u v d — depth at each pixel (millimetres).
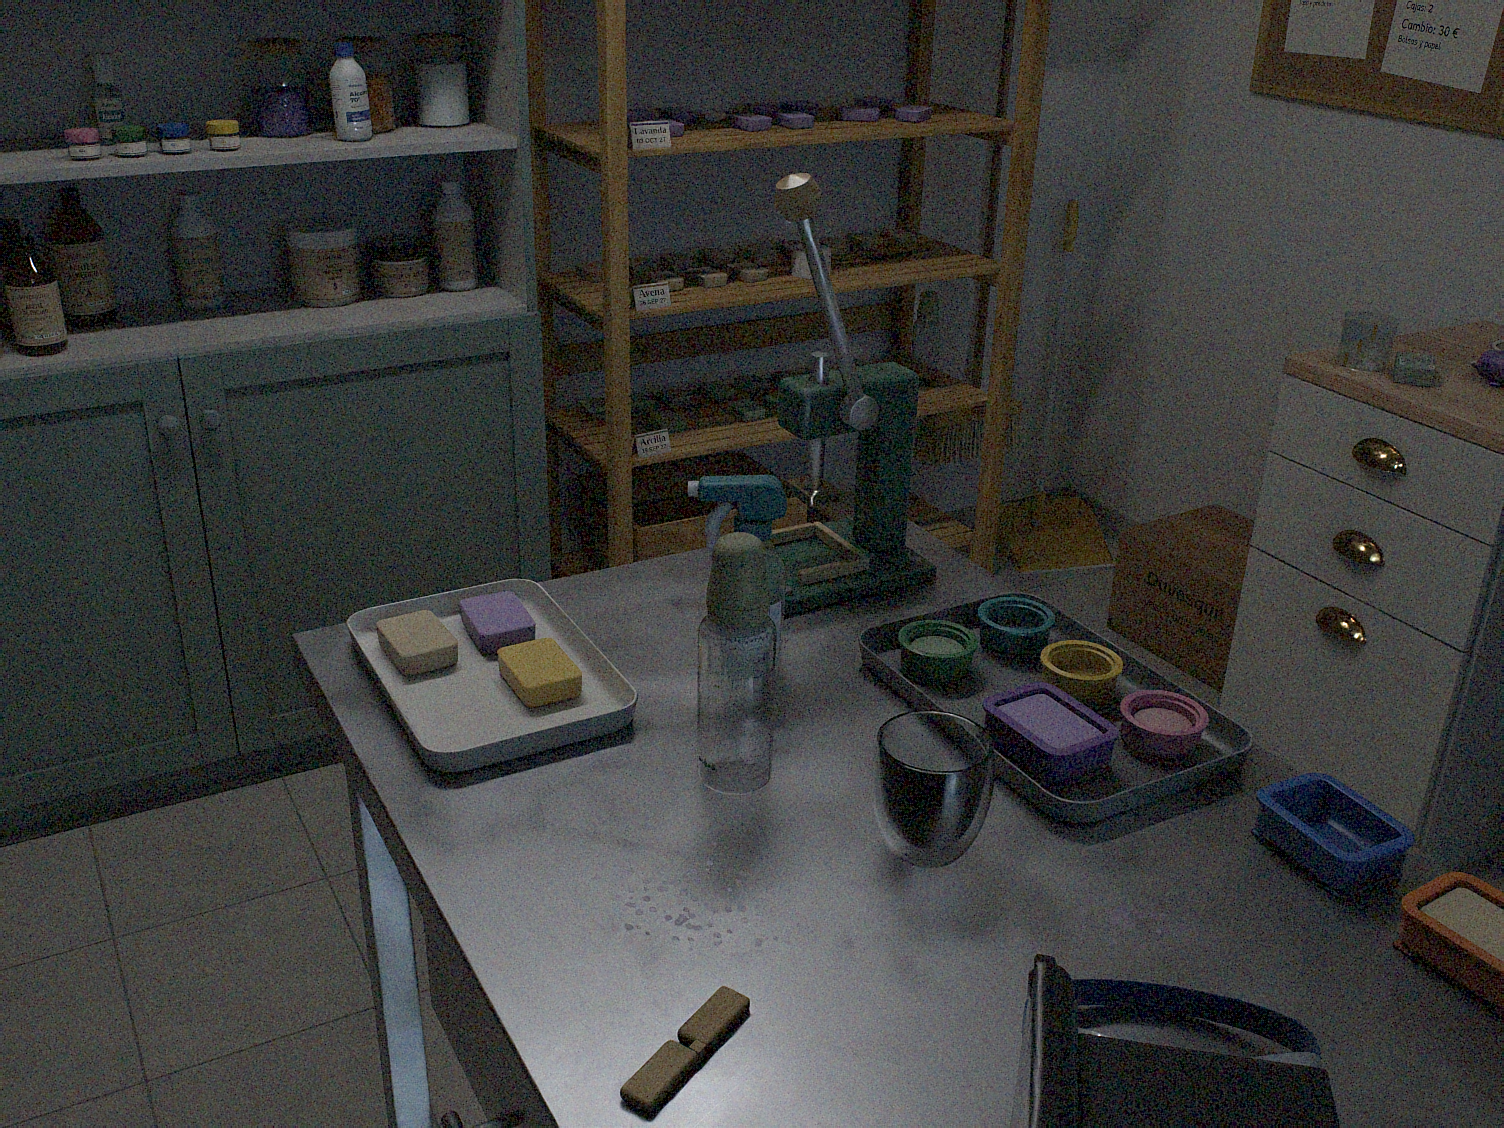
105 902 2294
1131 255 3413
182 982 2134
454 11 2529
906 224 3139
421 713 1170
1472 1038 865
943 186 3206
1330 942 942
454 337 2426
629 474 2616
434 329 2403
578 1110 802
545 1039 850
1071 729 1107
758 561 1009
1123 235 3424
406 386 2427
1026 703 1140
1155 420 3449
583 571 2962
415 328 2388
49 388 2148
